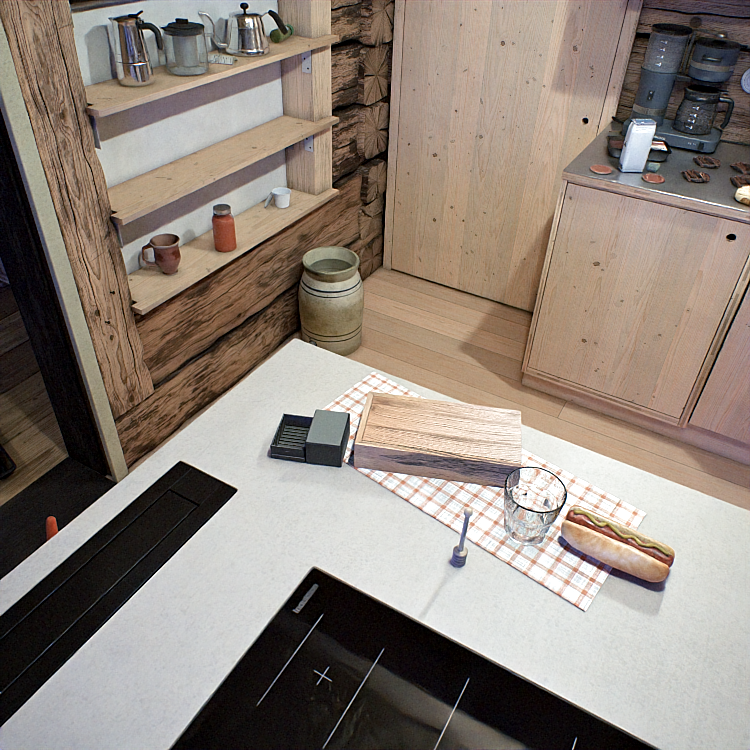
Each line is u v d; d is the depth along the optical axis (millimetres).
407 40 2744
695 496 1030
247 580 885
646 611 868
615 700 774
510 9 2484
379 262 3407
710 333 2149
